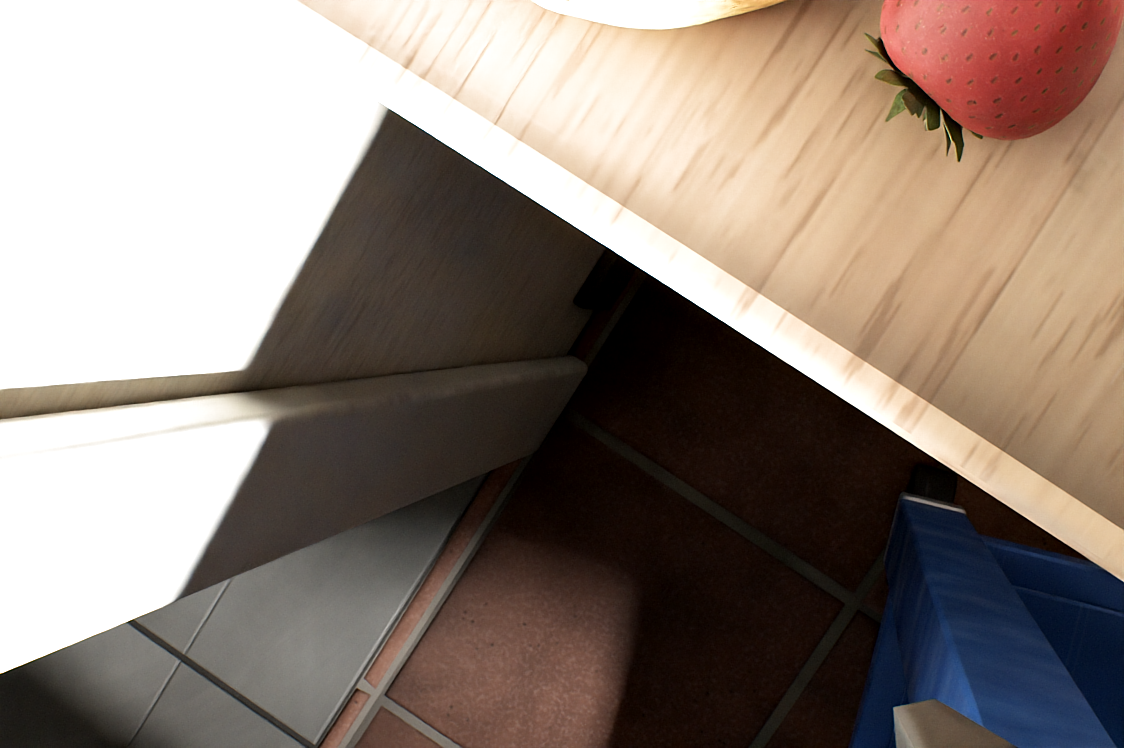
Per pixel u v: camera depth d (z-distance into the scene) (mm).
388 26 233
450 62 232
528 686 1178
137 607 496
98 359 410
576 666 1174
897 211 225
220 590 1203
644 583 1167
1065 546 1132
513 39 231
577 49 230
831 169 226
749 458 1158
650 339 1164
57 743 1221
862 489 1149
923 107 212
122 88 337
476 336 835
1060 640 917
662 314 1163
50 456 369
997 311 224
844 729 1152
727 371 1158
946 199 225
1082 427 223
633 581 1168
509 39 231
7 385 370
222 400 498
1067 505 223
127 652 1213
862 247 226
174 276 424
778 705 1160
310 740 1198
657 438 1165
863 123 226
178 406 464
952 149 224
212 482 492
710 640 1162
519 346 970
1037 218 223
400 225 589
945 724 65
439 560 1185
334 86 448
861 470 1148
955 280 225
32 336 367
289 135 440
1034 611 918
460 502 1181
